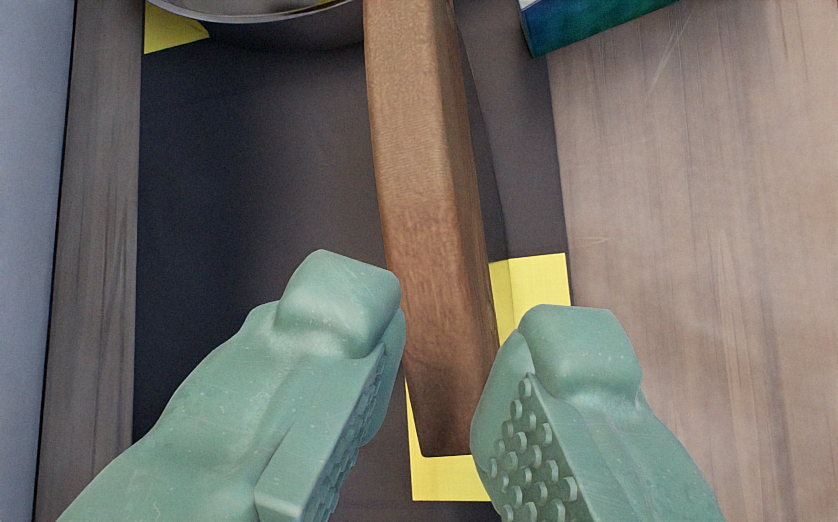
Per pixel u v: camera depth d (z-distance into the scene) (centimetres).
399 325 8.7
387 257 14.2
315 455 6.6
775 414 22.0
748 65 24.2
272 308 8.8
